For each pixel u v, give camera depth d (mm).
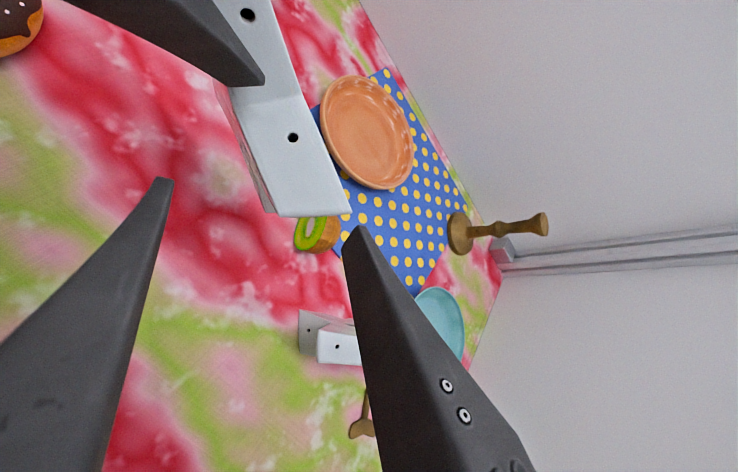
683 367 350
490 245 630
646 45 346
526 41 400
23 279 198
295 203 112
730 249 400
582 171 469
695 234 432
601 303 473
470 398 66
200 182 280
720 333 356
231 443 264
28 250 202
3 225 196
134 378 228
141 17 63
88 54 240
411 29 462
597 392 378
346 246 106
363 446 352
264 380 291
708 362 340
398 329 75
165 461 232
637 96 379
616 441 331
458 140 540
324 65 405
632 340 404
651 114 383
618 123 407
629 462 311
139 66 262
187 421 245
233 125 142
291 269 328
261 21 89
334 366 344
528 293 573
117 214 236
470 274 564
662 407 332
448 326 485
